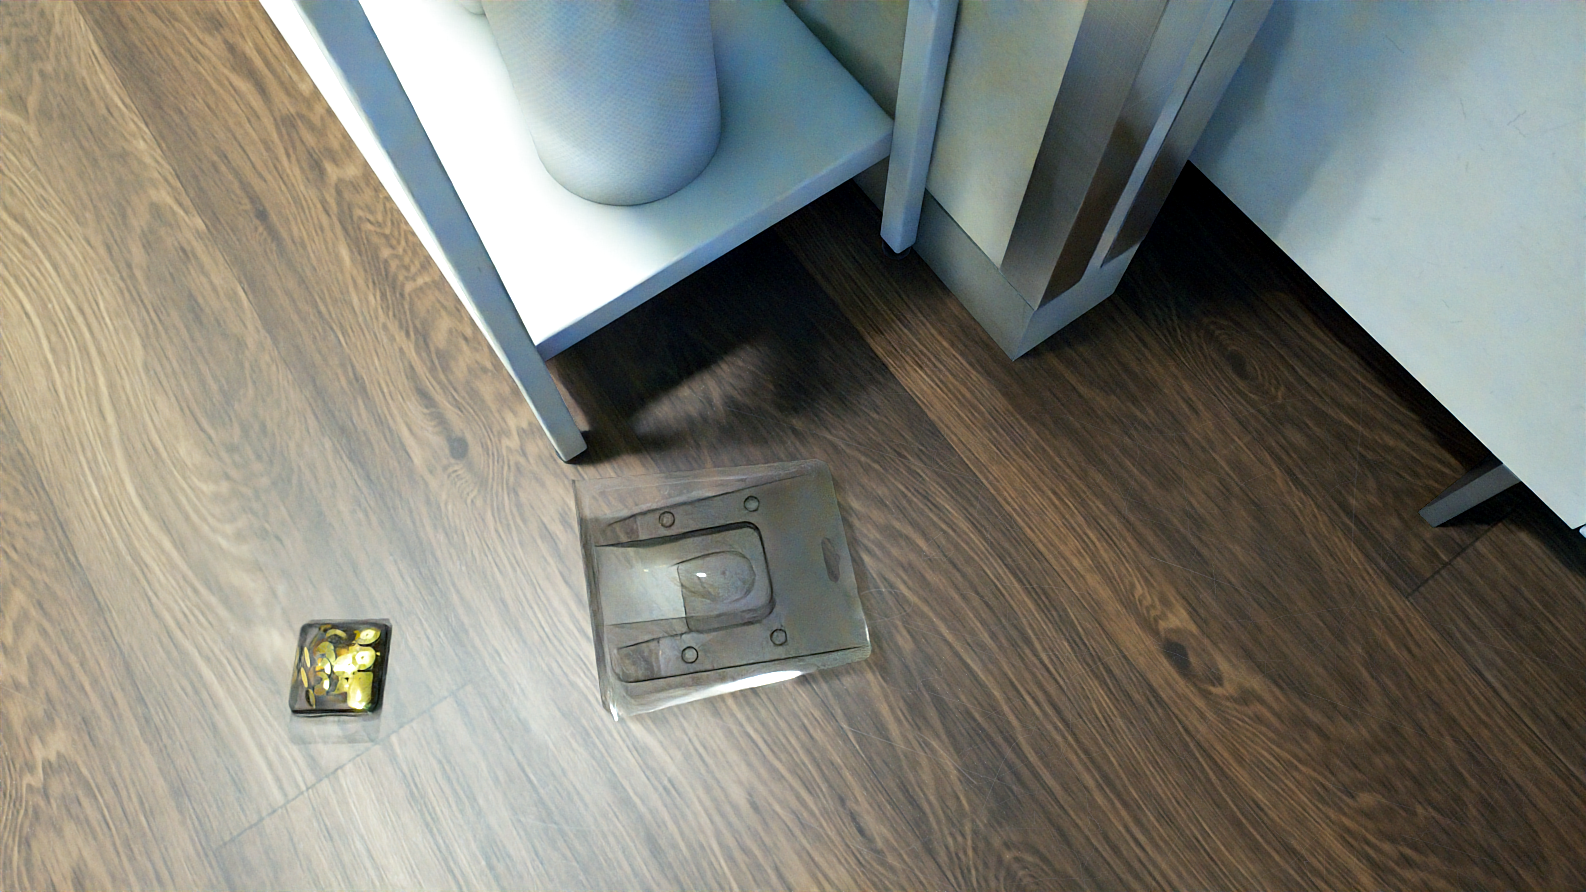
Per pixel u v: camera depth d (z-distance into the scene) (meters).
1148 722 0.710
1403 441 0.788
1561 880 0.673
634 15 0.555
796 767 0.700
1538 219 0.560
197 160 0.888
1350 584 0.746
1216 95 0.612
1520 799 0.691
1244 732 0.708
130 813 0.690
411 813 0.690
